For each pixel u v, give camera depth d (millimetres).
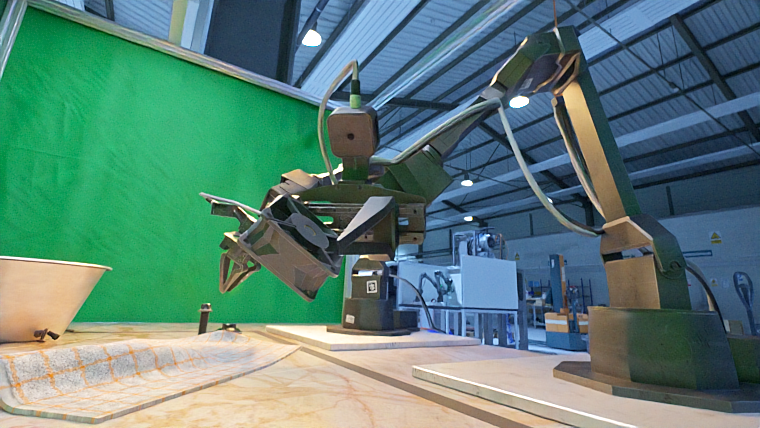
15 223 946
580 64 483
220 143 1272
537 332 11997
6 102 983
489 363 502
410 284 1021
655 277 391
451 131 460
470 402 347
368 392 368
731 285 11026
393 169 436
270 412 291
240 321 1195
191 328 942
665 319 367
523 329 6009
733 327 8745
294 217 238
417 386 403
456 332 6545
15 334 584
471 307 4573
